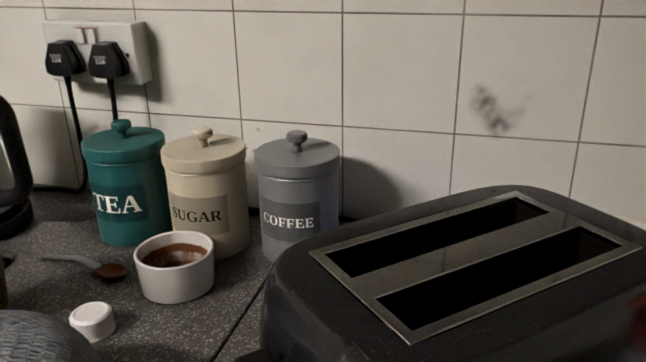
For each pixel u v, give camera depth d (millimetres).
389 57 715
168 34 785
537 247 364
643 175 687
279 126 793
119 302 632
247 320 598
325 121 771
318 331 286
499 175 735
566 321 288
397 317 318
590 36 645
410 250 387
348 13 708
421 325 331
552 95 680
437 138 738
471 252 348
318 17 720
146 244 662
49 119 896
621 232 371
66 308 623
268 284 338
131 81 789
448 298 336
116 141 727
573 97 674
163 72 810
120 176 708
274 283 330
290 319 308
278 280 328
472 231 413
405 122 742
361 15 704
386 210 798
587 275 323
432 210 405
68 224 814
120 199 720
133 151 699
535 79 678
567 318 289
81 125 884
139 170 714
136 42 770
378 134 758
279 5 727
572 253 387
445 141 737
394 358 261
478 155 732
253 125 803
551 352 284
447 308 338
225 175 678
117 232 739
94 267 687
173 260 692
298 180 646
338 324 285
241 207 713
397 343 271
